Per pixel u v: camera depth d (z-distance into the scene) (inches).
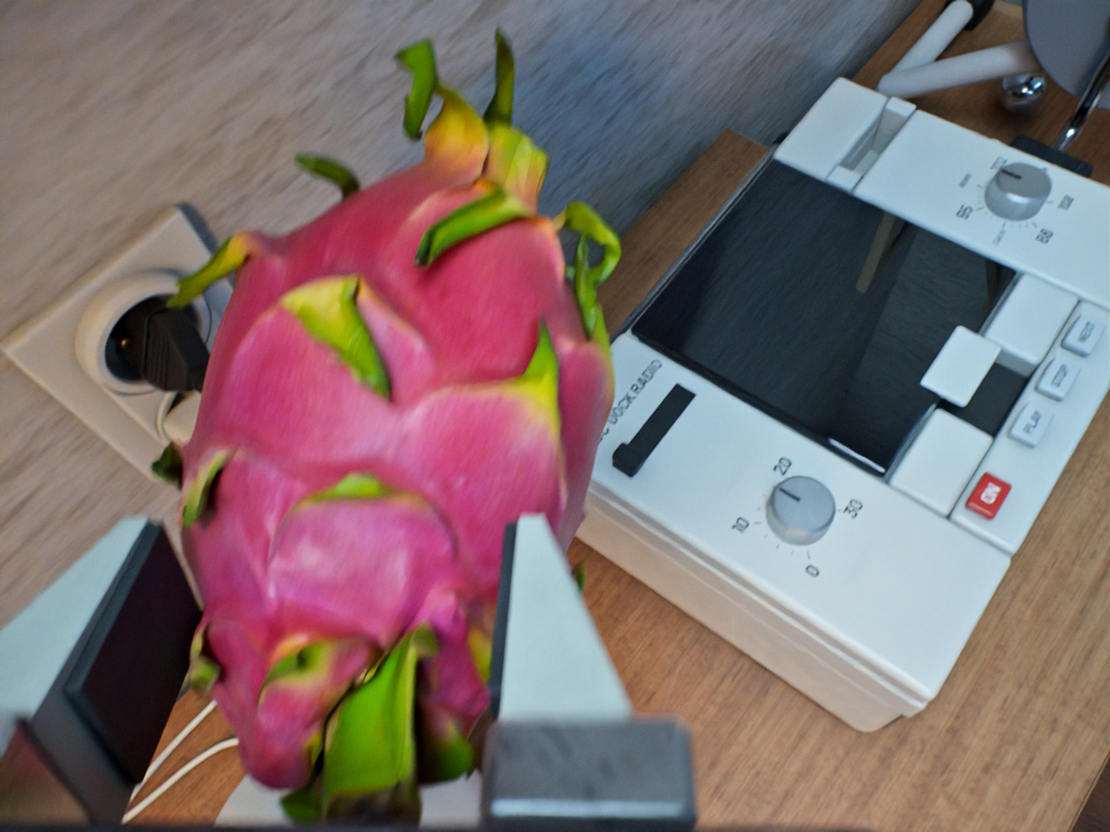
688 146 26.71
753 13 25.22
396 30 14.75
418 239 5.52
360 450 4.87
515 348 5.41
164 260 13.16
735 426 16.66
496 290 5.49
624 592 20.08
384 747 4.42
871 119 20.11
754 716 18.61
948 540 15.32
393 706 4.37
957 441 16.18
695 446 16.53
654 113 23.76
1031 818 17.35
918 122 19.90
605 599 20.03
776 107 30.80
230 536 4.93
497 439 5.12
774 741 18.35
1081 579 19.45
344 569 4.71
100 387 13.52
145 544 4.71
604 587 20.17
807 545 15.47
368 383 4.85
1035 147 25.71
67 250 12.17
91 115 11.39
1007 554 15.28
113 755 4.40
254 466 4.86
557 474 5.42
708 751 18.35
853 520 15.62
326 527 4.70
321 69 13.94
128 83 11.55
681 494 16.09
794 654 16.73
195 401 14.17
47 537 14.80
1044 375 16.43
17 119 10.70
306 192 15.14
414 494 4.85
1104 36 24.58
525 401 5.16
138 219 12.80
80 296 12.39
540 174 6.80
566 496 5.53
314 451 4.89
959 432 16.26
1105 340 16.94
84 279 12.45
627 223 26.26
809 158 19.65
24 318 12.23
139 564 4.61
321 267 5.49
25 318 12.24
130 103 11.73
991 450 16.10
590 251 25.30
